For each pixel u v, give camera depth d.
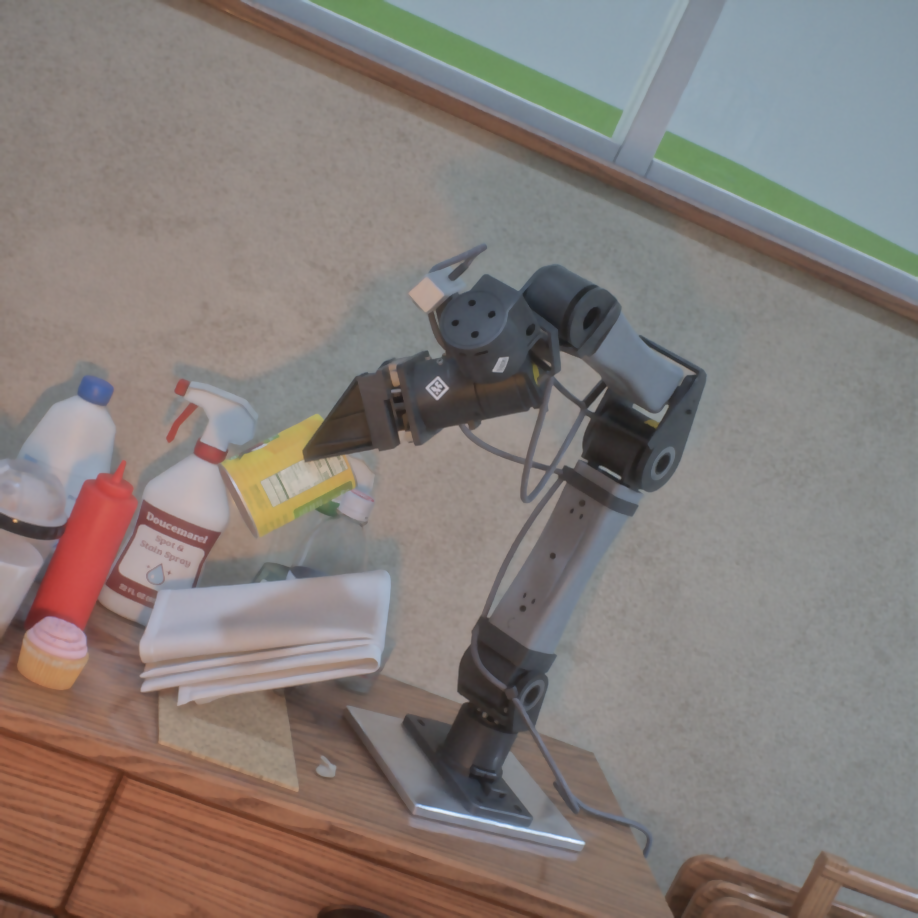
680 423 1.934
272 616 1.904
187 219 2.087
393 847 1.827
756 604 2.303
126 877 1.816
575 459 2.222
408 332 2.154
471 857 1.867
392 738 2.034
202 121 2.060
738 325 2.203
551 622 1.956
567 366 2.190
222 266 2.107
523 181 2.124
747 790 2.371
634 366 1.834
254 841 1.823
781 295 2.199
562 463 2.221
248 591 1.939
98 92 2.038
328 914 1.846
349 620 1.879
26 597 1.995
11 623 1.915
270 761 1.864
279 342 2.138
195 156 2.070
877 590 2.319
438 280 1.710
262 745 1.891
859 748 2.375
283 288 2.122
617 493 1.935
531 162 2.119
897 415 2.259
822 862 2.159
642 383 1.861
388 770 1.958
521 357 1.685
